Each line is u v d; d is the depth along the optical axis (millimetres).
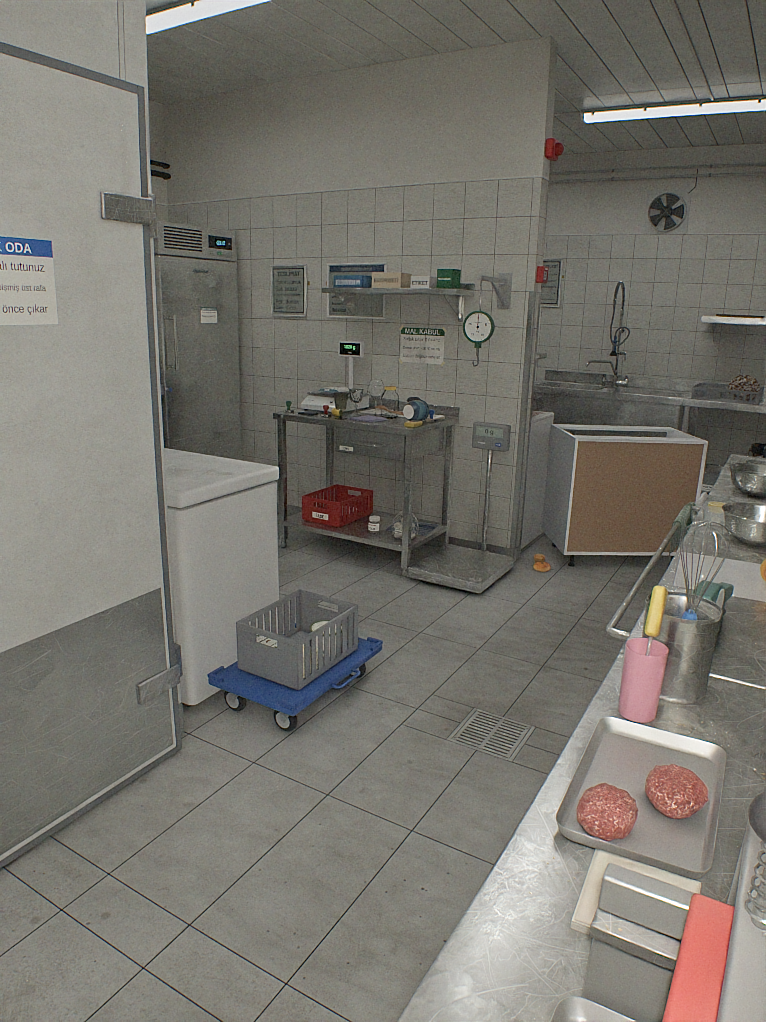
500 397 4088
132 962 1567
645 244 5937
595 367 6402
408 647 3168
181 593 2446
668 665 1046
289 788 2201
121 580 2025
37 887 1764
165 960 1577
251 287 4825
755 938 371
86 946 1601
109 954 1583
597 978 559
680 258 5824
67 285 1715
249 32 3539
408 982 1546
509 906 678
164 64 4026
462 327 4106
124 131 1772
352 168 4226
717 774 880
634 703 995
